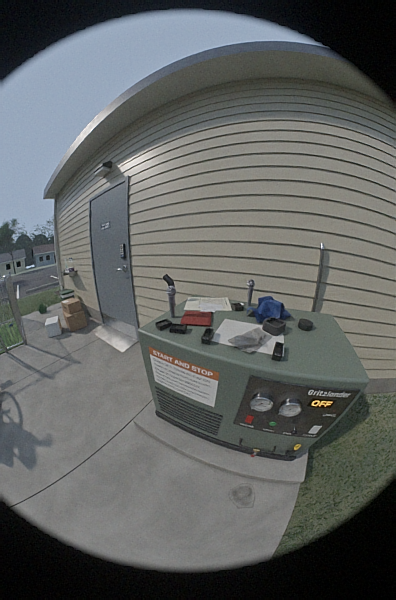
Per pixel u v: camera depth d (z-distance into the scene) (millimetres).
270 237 941
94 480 359
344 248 672
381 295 542
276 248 943
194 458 605
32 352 1418
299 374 366
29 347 1496
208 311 839
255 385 442
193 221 1196
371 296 601
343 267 705
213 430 644
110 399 1076
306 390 348
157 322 710
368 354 638
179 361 598
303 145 584
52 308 3001
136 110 943
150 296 1654
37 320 2335
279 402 407
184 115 892
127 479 437
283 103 471
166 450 691
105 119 960
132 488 381
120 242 1694
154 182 1266
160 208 1319
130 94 692
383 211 389
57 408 817
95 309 2491
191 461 612
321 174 606
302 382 358
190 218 1204
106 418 880
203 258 1245
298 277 905
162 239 1389
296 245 867
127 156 1339
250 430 515
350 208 567
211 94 684
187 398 653
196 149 980
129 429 825
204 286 1307
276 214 877
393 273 441
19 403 651
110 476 427
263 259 1013
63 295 2517
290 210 813
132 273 1713
